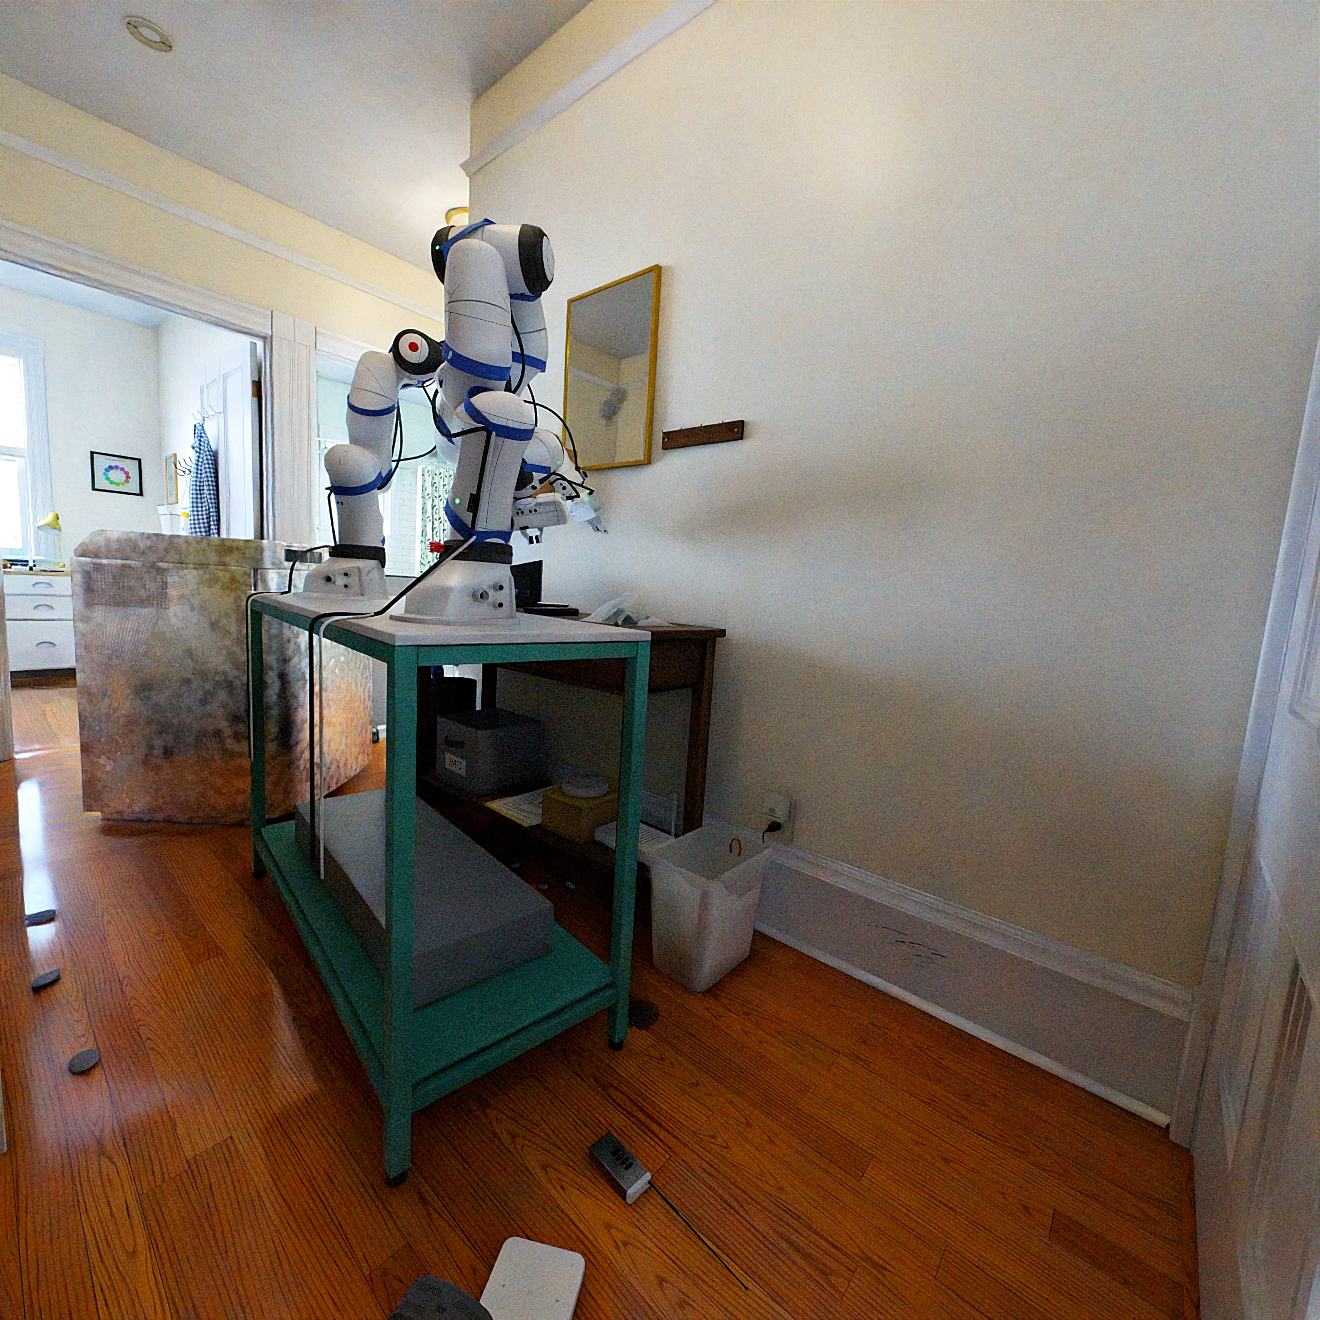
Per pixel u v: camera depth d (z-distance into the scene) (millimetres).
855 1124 1028
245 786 1997
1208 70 978
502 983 1108
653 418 1785
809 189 1432
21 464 4362
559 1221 842
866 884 1414
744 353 1571
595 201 1896
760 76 1501
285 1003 1226
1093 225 1085
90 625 1907
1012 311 1174
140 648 1924
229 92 2316
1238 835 958
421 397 6212
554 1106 1026
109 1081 1020
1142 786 1080
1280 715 873
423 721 2086
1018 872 1216
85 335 4496
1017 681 1200
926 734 1320
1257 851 878
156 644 1925
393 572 6481
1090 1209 907
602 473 1937
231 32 2052
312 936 1237
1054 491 1144
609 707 1971
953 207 1232
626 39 1744
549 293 2061
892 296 1320
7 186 2337
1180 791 1046
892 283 1319
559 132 1988
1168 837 1060
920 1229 862
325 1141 938
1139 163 1039
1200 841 1032
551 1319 713
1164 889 1067
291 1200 848
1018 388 1174
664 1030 1218
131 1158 893
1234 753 999
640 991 1330
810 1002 1329
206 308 2825
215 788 1992
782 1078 1116
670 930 1362
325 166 2711
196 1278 749
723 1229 845
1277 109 930
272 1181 872
